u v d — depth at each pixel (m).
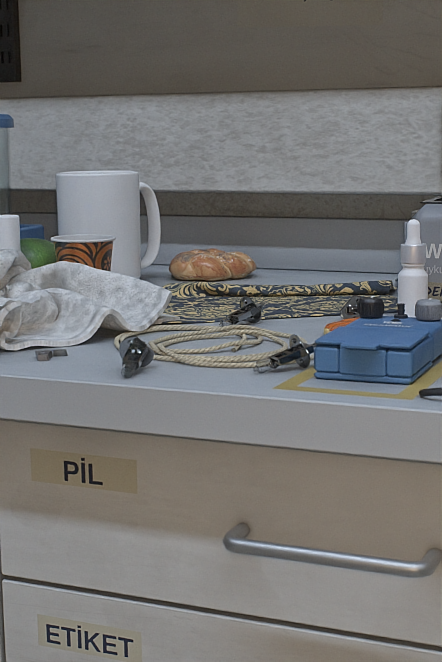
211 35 1.373
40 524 0.855
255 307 0.994
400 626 0.754
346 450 0.718
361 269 1.330
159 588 0.823
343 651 0.773
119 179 1.202
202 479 0.796
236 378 0.787
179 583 0.816
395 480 0.740
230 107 1.307
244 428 0.743
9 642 0.884
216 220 1.393
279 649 0.792
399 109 1.232
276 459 0.771
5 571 0.875
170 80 1.403
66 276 1.023
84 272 1.016
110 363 0.843
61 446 0.837
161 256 1.429
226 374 0.800
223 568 0.800
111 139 1.373
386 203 1.321
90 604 0.849
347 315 0.989
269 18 1.341
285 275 1.318
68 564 0.851
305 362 0.810
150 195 1.287
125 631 0.840
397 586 0.751
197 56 1.385
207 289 1.150
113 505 0.828
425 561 0.713
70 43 1.449
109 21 1.423
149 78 1.414
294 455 0.765
